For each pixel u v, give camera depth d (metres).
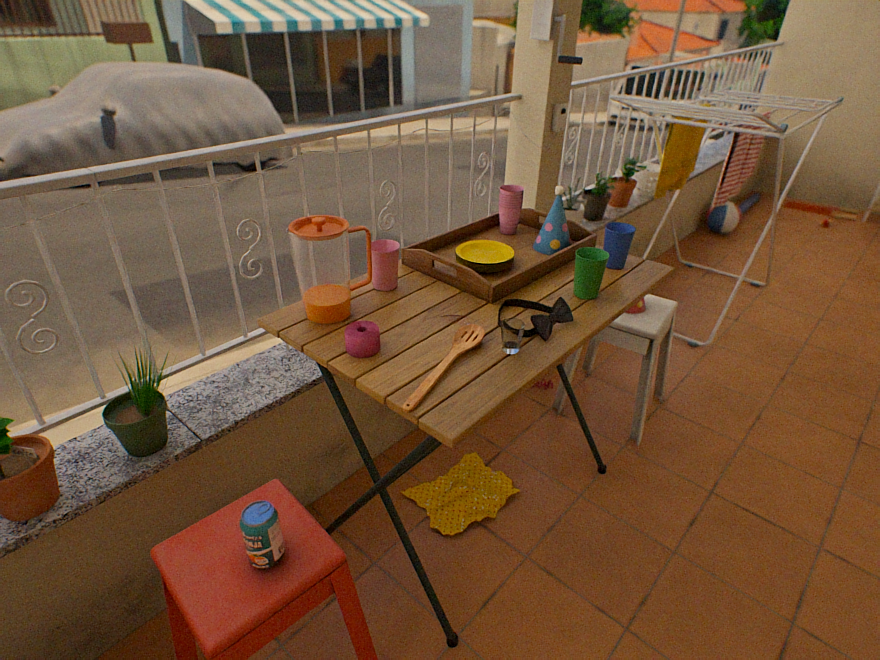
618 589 1.475
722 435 1.998
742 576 1.518
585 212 2.504
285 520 1.110
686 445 1.949
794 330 2.634
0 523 1.057
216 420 1.310
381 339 1.134
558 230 1.475
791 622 1.412
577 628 1.384
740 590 1.482
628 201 2.656
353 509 1.364
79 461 1.193
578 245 1.473
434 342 1.128
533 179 2.025
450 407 0.952
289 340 1.134
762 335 2.591
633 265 1.465
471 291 1.301
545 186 2.066
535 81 1.873
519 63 1.887
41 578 1.139
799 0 3.886
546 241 1.490
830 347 2.512
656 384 2.153
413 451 1.073
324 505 1.695
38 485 1.040
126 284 1.168
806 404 2.159
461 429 0.905
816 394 2.215
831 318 2.738
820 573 1.533
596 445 1.940
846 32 3.789
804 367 2.373
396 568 1.515
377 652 1.326
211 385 1.425
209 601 0.964
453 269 1.406
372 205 1.610
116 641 1.339
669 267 1.458
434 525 1.625
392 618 1.396
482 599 1.443
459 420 0.924
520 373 1.041
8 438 0.975
